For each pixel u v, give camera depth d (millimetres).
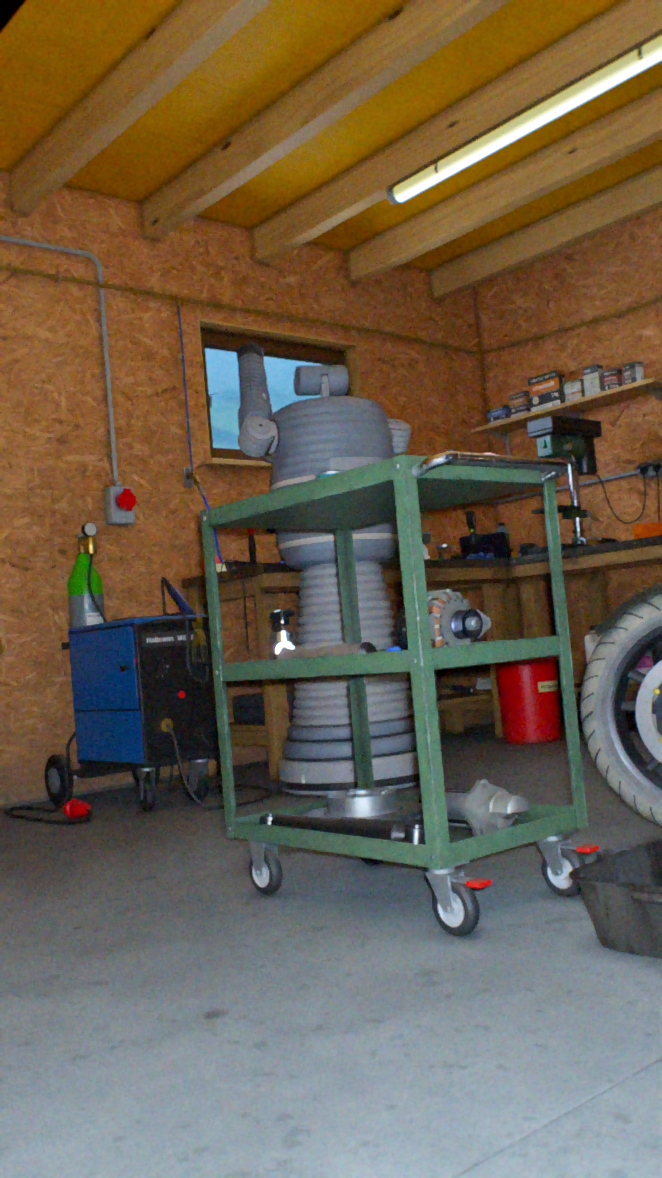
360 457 3778
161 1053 1409
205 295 4914
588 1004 1454
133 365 4628
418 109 4104
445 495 2122
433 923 1931
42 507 4290
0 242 4279
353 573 2566
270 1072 1314
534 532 5893
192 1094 1268
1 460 4196
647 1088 1179
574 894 2015
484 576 5067
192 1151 1122
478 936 1824
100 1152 1138
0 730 4093
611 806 2988
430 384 5846
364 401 3848
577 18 3580
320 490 2005
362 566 3835
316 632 3814
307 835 2074
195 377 4835
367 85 3583
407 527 1823
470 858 1847
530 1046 1325
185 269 4854
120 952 1917
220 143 4230
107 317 4567
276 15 3417
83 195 4545
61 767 3969
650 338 5285
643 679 2497
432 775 1802
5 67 3578
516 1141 1087
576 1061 1268
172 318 4783
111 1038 1481
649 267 5275
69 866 2788
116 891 2433
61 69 3619
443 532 5805
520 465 1923
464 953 1734
